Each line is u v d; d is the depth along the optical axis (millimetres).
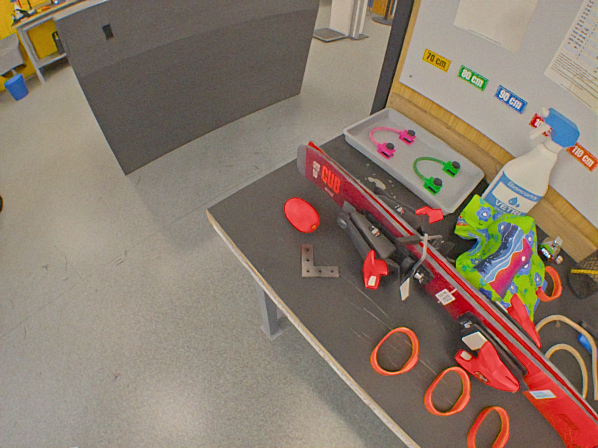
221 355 1194
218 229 521
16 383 967
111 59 1123
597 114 342
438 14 489
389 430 1026
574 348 385
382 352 399
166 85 1476
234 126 2106
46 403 950
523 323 348
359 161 630
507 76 454
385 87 733
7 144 2014
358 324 424
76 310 1240
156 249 1481
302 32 1816
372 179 600
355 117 2243
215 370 1153
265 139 2026
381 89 748
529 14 349
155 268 1416
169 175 1795
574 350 375
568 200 467
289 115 2211
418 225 446
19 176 1769
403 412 347
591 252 455
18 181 1737
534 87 421
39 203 1622
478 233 476
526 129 480
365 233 434
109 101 1290
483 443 312
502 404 343
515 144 517
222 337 1241
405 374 380
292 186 577
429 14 504
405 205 471
